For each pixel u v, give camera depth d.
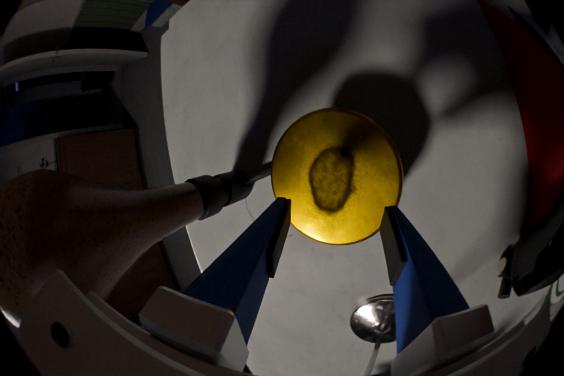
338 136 0.109
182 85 0.234
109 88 2.156
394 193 0.099
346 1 0.131
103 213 0.079
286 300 0.211
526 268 0.051
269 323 0.233
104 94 2.304
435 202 0.130
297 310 0.207
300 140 0.119
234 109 0.201
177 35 0.230
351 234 0.114
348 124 0.105
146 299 1.444
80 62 1.185
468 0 0.071
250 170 0.203
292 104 0.172
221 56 0.199
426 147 0.128
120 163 1.501
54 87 1.555
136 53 1.396
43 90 1.351
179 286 1.814
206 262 0.266
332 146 0.111
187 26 0.219
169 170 1.511
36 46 0.529
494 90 0.087
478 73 0.092
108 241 0.075
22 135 1.552
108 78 1.978
